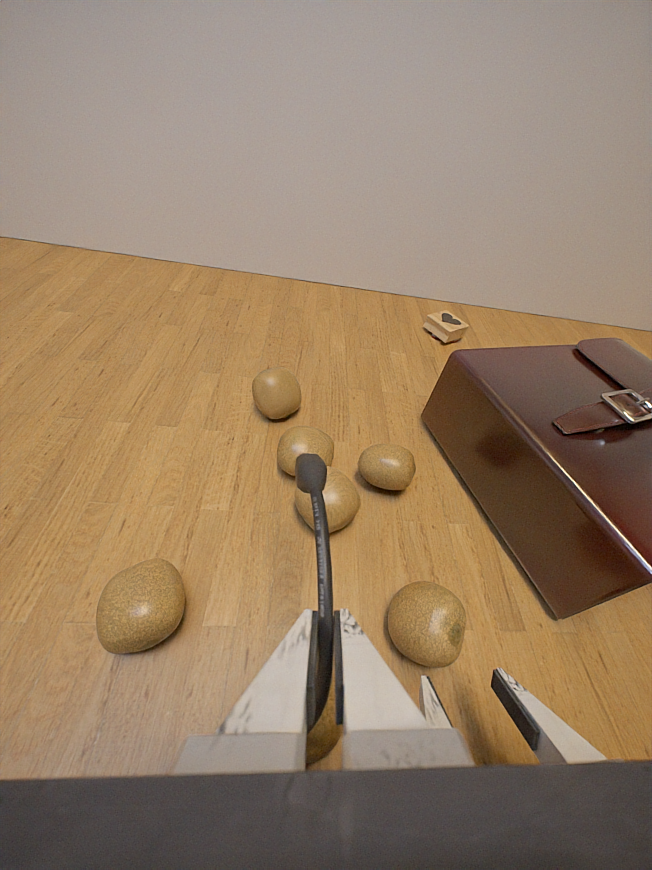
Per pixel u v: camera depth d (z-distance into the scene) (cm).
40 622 21.1
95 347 38.0
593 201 48.5
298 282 55.5
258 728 7.2
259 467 31.0
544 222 50.4
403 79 39.2
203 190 46.7
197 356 39.7
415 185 46.8
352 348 45.6
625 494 22.6
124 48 37.1
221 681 20.6
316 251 52.8
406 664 22.6
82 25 35.8
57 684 19.3
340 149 43.8
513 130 42.7
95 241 51.2
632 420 26.0
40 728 18.1
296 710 7.6
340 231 50.8
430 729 6.9
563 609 24.6
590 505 21.8
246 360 40.6
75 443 29.7
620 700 23.2
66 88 39.2
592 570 22.2
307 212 48.9
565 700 22.7
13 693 18.8
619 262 54.9
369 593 25.2
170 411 33.7
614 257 54.3
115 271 49.1
